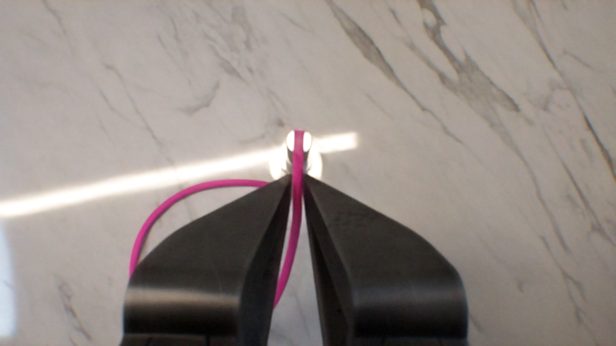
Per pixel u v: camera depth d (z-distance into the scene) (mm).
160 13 219
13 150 207
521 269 207
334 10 222
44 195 205
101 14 218
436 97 217
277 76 216
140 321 70
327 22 221
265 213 104
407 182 211
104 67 214
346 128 213
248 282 77
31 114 210
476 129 215
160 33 217
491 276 206
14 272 200
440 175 212
